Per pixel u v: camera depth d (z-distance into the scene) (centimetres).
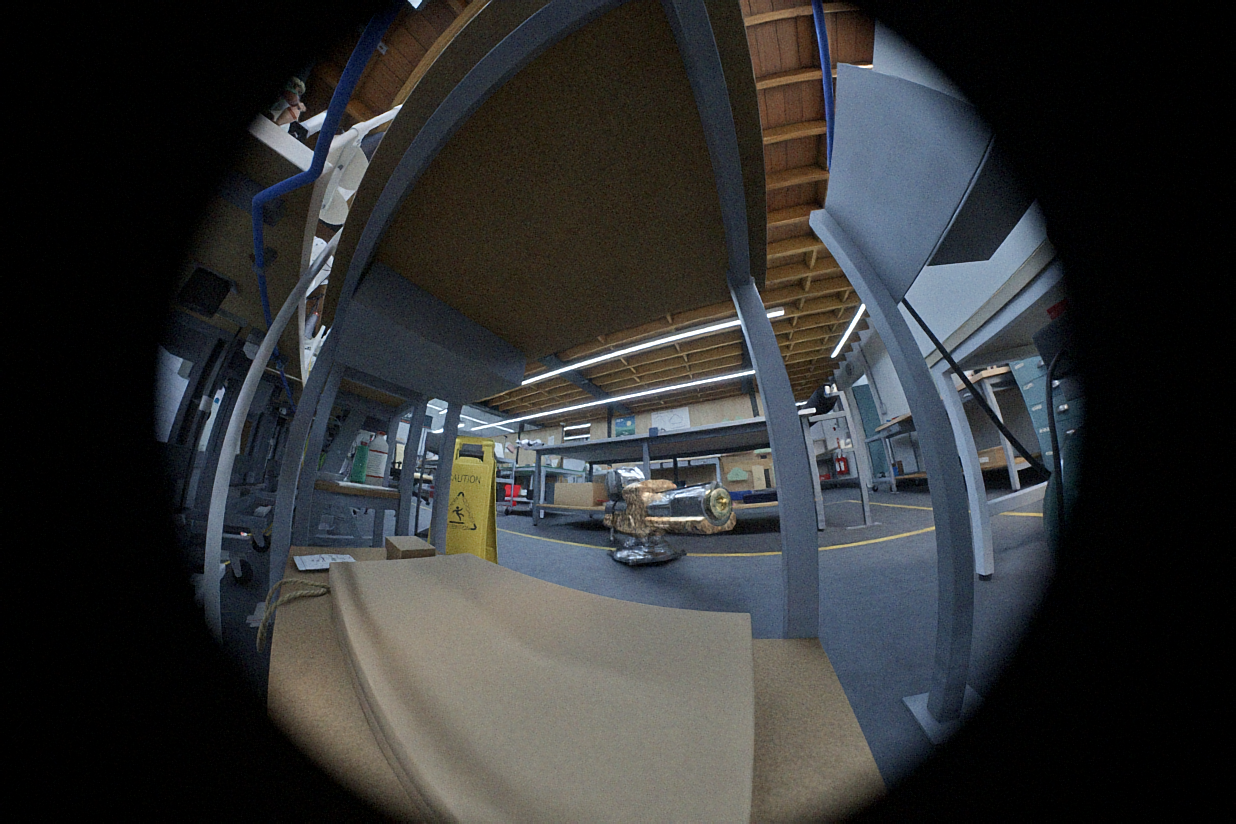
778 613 49.5
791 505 24.4
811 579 20.5
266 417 66.4
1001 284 16.1
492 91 12.0
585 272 39.5
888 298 25.3
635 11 7.0
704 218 29.2
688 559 116.0
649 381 472.9
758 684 13.4
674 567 104.7
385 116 18.5
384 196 17.1
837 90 13.7
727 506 81.9
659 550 113.4
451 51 7.8
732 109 15.0
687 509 87.8
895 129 10.4
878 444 327.1
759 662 16.4
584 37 9.1
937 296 35.3
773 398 29.0
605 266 38.4
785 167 124.1
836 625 36.0
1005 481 69.6
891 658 19.6
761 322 32.6
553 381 493.2
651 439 206.9
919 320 24.6
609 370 431.9
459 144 17.2
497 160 20.2
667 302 47.0
